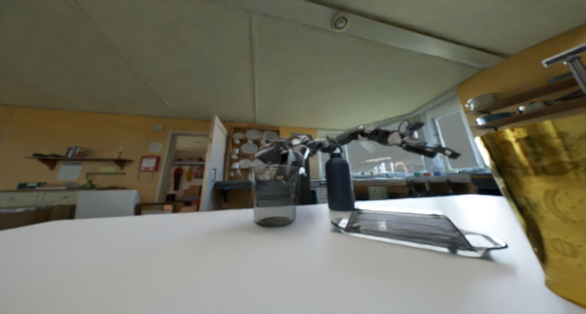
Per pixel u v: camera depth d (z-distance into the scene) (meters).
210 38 1.327
